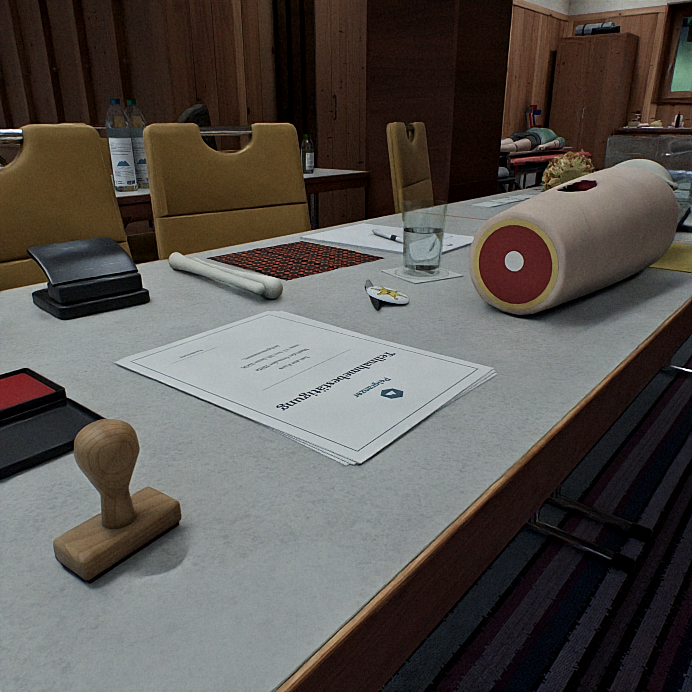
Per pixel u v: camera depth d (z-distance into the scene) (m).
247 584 0.301
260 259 1.004
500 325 0.681
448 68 2.414
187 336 0.648
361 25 4.159
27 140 0.913
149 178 1.306
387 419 0.461
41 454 0.405
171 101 3.581
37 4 4.238
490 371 0.552
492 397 0.504
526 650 1.151
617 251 0.732
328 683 0.269
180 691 0.244
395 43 2.535
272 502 0.365
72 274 0.720
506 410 0.481
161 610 0.285
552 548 1.425
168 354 0.591
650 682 1.085
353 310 0.736
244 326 0.672
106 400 0.500
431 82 2.478
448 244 1.102
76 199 0.974
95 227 1.002
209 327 0.676
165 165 1.302
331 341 0.625
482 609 1.248
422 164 2.103
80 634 0.272
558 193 0.734
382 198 2.798
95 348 0.614
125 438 0.300
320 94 4.007
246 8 3.835
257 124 1.427
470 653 1.145
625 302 0.766
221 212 1.398
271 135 1.449
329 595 0.294
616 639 1.175
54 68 4.355
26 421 0.458
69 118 4.486
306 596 0.293
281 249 1.084
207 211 1.376
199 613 0.283
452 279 0.879
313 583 0.301
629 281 0.866
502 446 0.428
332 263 0.973
